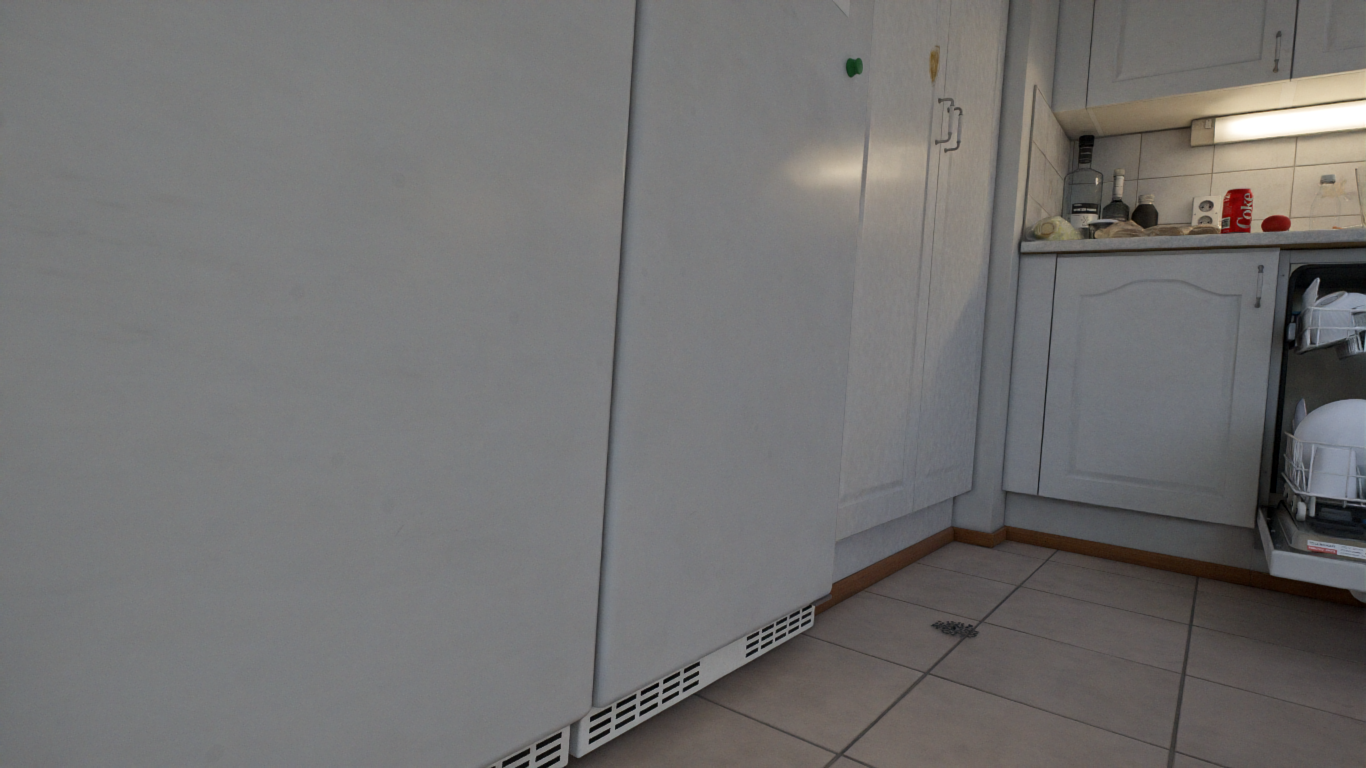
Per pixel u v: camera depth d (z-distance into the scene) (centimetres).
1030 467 212.9
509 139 64.1
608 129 73.9
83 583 42.0
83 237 40.9
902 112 150.6
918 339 167.9
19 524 39.6
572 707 75.6
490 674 66.6
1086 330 204.4
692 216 86.3
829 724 100.2
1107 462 200.7
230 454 47.8
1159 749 99.2
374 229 54.7
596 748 90.2
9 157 38.2
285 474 50.7
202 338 46.0
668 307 83.8
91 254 41.3
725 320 93.4
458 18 59.1
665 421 84.9
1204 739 102.8
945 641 134.2
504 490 66.4
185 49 44.2
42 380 39.9
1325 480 143.8
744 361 97.8
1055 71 235.3
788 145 103.2
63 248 40.3
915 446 171.4
